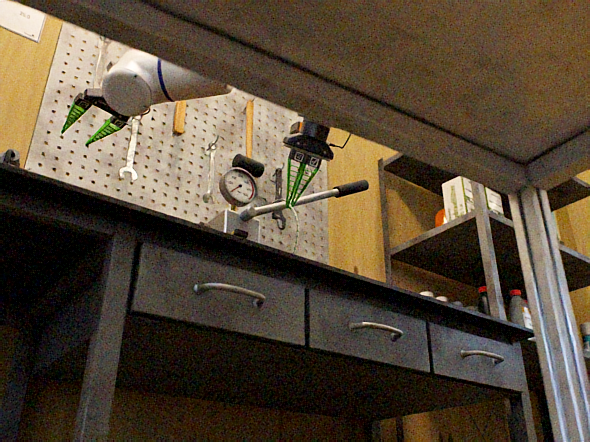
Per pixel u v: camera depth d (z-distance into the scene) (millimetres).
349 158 2535
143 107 1136
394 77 708
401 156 2536
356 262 2314
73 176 1681
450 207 2298
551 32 642
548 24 631
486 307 2176
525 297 2851
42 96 1735
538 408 2712
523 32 642
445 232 2216
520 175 860
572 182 2724
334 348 1187
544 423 2688
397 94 736
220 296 1064
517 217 862
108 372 902
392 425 2109
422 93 734
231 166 2071
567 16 621
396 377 1363
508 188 868
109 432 1497
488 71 698
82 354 1186
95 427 861
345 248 2305
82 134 1750
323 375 1347
